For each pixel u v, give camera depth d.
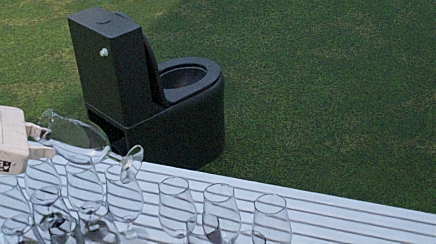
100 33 2.681
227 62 4.207
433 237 1.406
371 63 4.053
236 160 3.287
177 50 4.410
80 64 2.942
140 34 2.720
